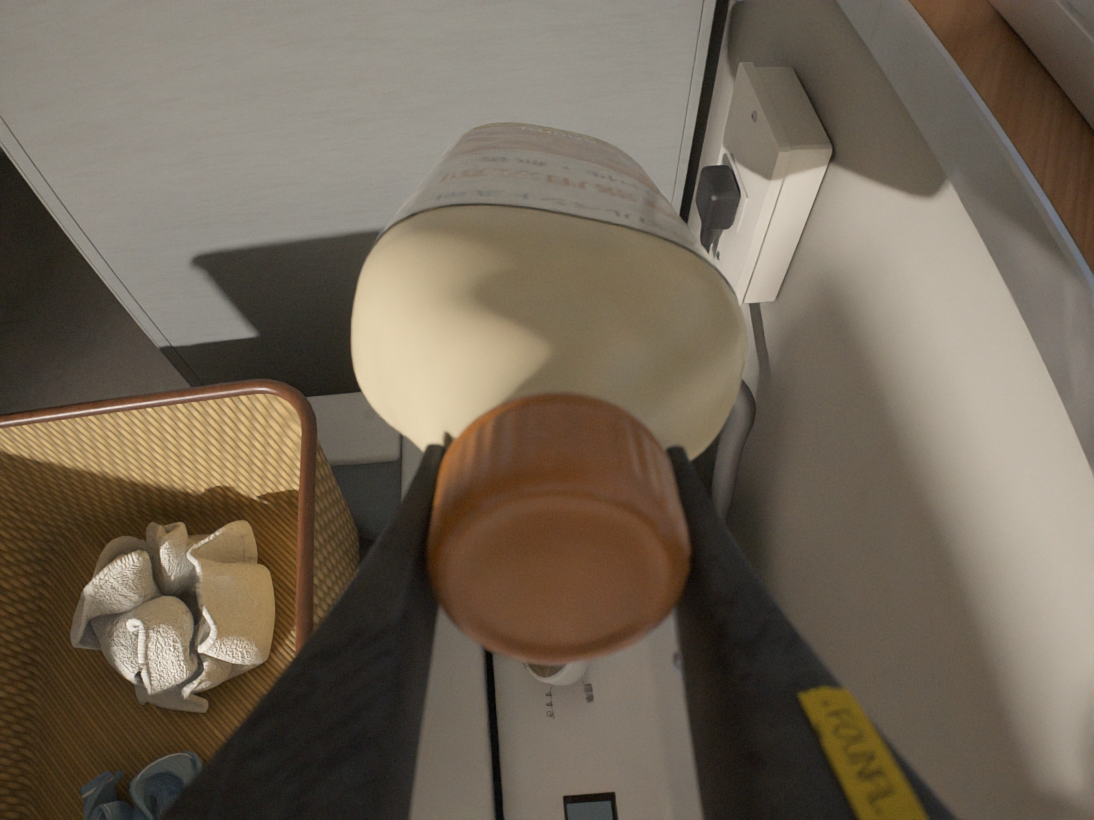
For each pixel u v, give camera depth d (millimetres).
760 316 428
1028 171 174
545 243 123
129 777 401
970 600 224
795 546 399
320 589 351
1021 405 192
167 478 445
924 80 213
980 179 192
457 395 107
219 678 415
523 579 83
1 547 424
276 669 439
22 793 385
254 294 591
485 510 78
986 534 213
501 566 82
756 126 318
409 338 116
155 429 397
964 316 218
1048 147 180
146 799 376
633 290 120
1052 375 171
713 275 136
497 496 77
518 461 78
